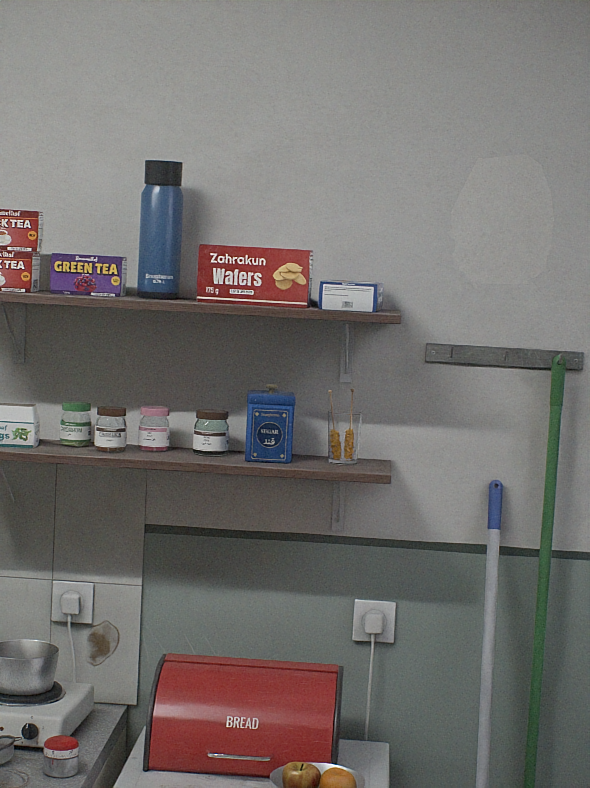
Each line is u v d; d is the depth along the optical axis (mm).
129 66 2989
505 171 2966
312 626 3080
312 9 2957
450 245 2987
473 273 2989
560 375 2953
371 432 3033
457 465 3030
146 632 3102
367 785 2811
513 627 3056
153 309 2831
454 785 3095
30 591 3099
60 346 3053
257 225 3006
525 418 3012
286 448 2901
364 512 3050
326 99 2973
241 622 3088
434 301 3000
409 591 3061
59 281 2905
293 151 2987
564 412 3007
